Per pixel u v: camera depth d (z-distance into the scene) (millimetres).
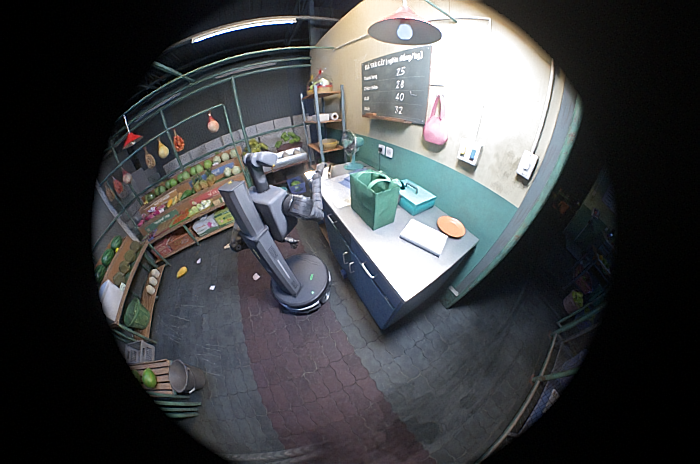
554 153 281
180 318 997
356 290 1325
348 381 854
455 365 848
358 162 1674
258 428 470
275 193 687
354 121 1529
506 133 451
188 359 715
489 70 336
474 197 765
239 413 523
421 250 758
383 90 958
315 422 595
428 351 979
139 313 622
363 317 1242
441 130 729
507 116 403
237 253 1757
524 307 1044
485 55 296
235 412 518
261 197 670
